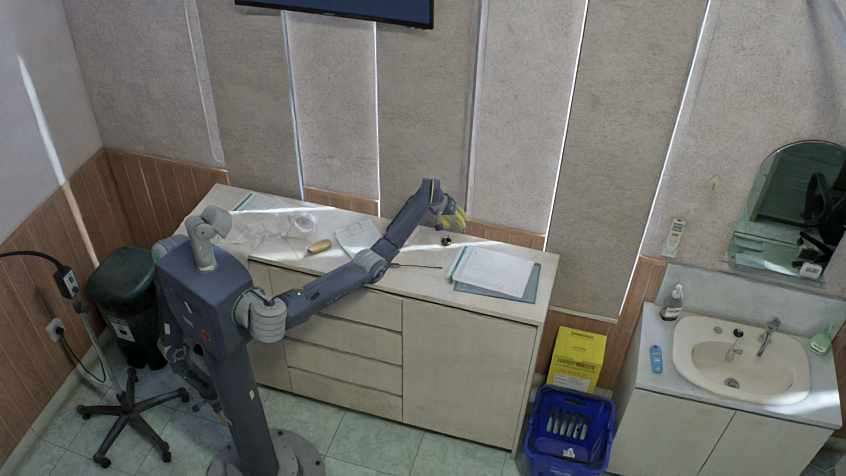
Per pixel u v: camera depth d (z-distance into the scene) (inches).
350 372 120.92
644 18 83.28
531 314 100.11
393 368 116.52
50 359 123.51
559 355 117.15
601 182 101.13
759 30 80.66
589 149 98.12
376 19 89.12
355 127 108.34
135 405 123.92
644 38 85.01
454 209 100.11
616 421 116.13
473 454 125.67
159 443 119.67
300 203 117.19
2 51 97.19
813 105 84.69
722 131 91.20
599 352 117.75
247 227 111.80
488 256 108.48
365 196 117.37
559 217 107.60
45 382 123.14
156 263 83.68
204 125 116.80
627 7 83.02
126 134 123.61
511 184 107.29
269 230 111.39
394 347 112.59
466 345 107.19
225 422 116.53
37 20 102.79
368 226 112.61
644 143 94.87
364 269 92.77
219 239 109.61
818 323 106.70
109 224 134.18
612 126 94.60
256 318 80.27
